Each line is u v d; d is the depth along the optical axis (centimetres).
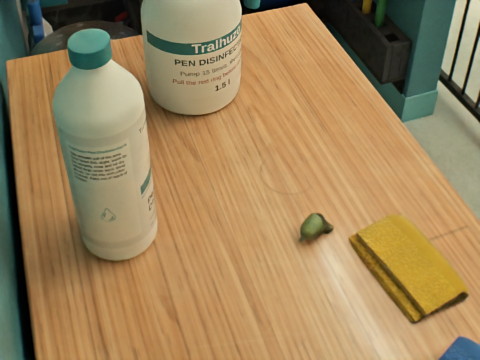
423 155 75.1
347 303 59.0
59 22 234.6
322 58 91.1
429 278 59.4
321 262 63.0
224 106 82.2
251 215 68.1
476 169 179.0
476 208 167.2
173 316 58.1
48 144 77.0
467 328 56.3
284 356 54.6
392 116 80.9
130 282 61.1
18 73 88.5
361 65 214.7
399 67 185.3
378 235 63.9
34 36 173.2
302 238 64.0
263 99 83.9
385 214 67.9
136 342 55.8
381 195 70.2
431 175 72.4
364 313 58.1
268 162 74.6
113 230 60.1
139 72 88.7
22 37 175.0
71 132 53.5
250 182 72.1
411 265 60.7
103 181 56.3
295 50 92.8
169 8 73.3
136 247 62.6
